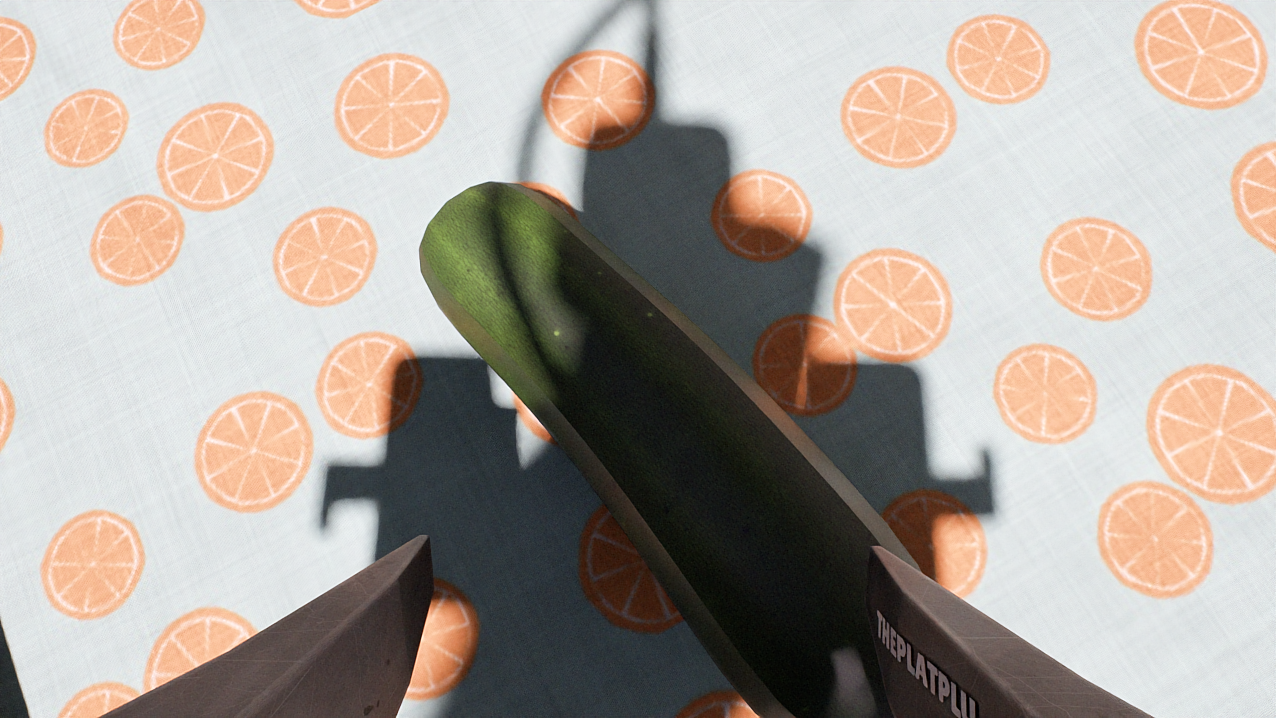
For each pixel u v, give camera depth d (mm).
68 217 225
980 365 201
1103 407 197
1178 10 223
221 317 215
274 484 203
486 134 224
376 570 109
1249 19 221
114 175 227
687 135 221
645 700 186
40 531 203
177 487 204
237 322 214
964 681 89
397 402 207
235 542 200
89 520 203
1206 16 222
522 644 190
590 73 227
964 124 217
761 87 223
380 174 223
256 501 202
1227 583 185
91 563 200
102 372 213
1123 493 191
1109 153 213
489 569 195
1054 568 188
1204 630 183
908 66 223
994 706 83
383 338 211
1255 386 196
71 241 223
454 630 192
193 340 214
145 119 231
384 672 104
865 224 212
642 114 223
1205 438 194
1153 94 217
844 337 205
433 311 212
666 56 227
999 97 219
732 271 211
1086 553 189
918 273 208
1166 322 201
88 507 204
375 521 199
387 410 206
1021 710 78
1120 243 207
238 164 226
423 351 210
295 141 227
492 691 188
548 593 193
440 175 222
